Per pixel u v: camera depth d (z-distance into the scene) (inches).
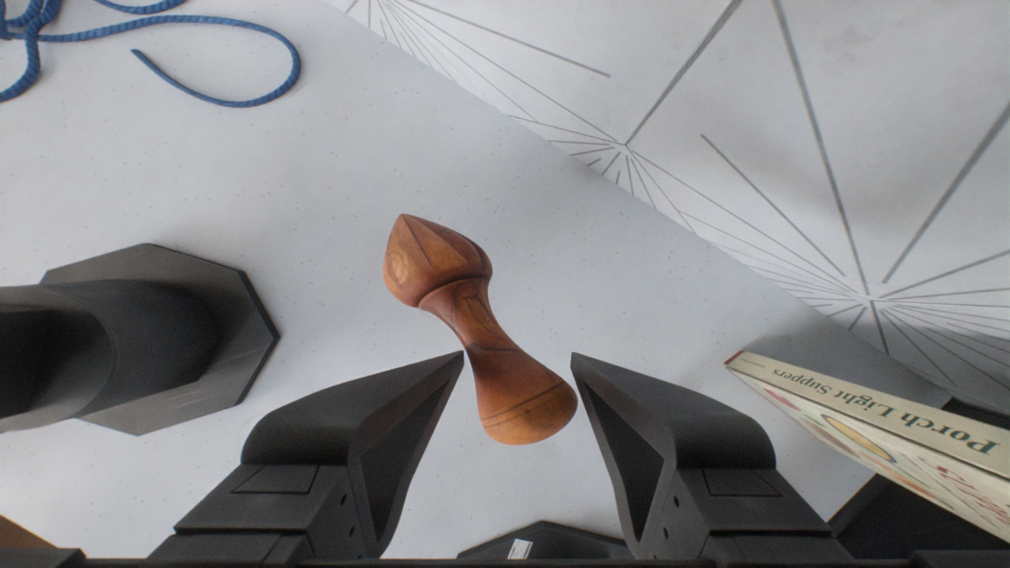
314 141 11.90
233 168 11.78
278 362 11.70
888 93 4.69
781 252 10.11
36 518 11.31
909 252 7.19
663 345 12.22
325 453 2.37
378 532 3.08
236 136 11.81
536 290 12.09
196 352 10.54
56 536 11.32
